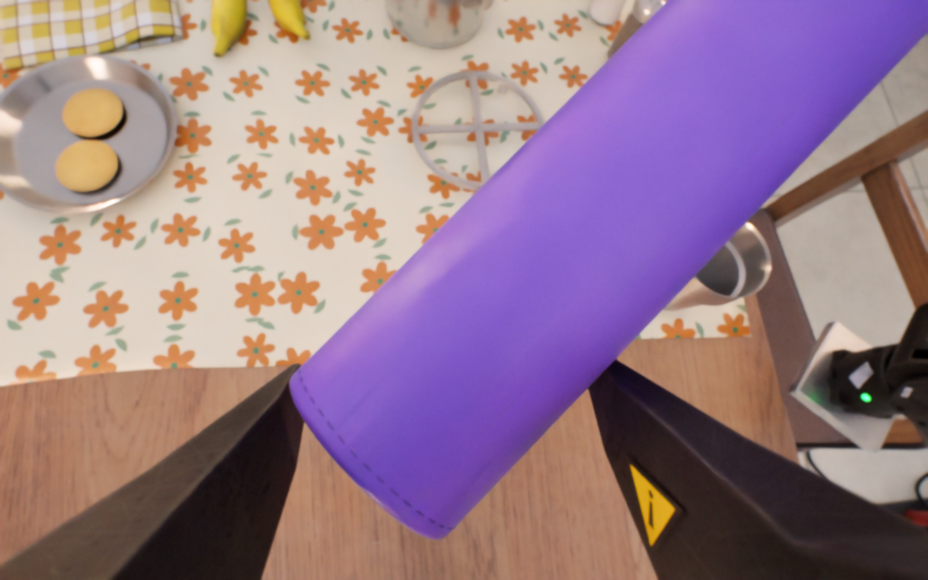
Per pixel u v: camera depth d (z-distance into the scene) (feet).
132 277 1.508
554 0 1.946
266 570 1.328
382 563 1.357
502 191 0.308
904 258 2.327
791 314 2.763
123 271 1.511
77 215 1.547
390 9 1.771
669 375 1.572
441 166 1.704
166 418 1.410
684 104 0.292
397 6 1.715
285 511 1.371
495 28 1.885
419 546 1.376
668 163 0.288
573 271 0.284
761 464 0.226
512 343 0.281
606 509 1.445
